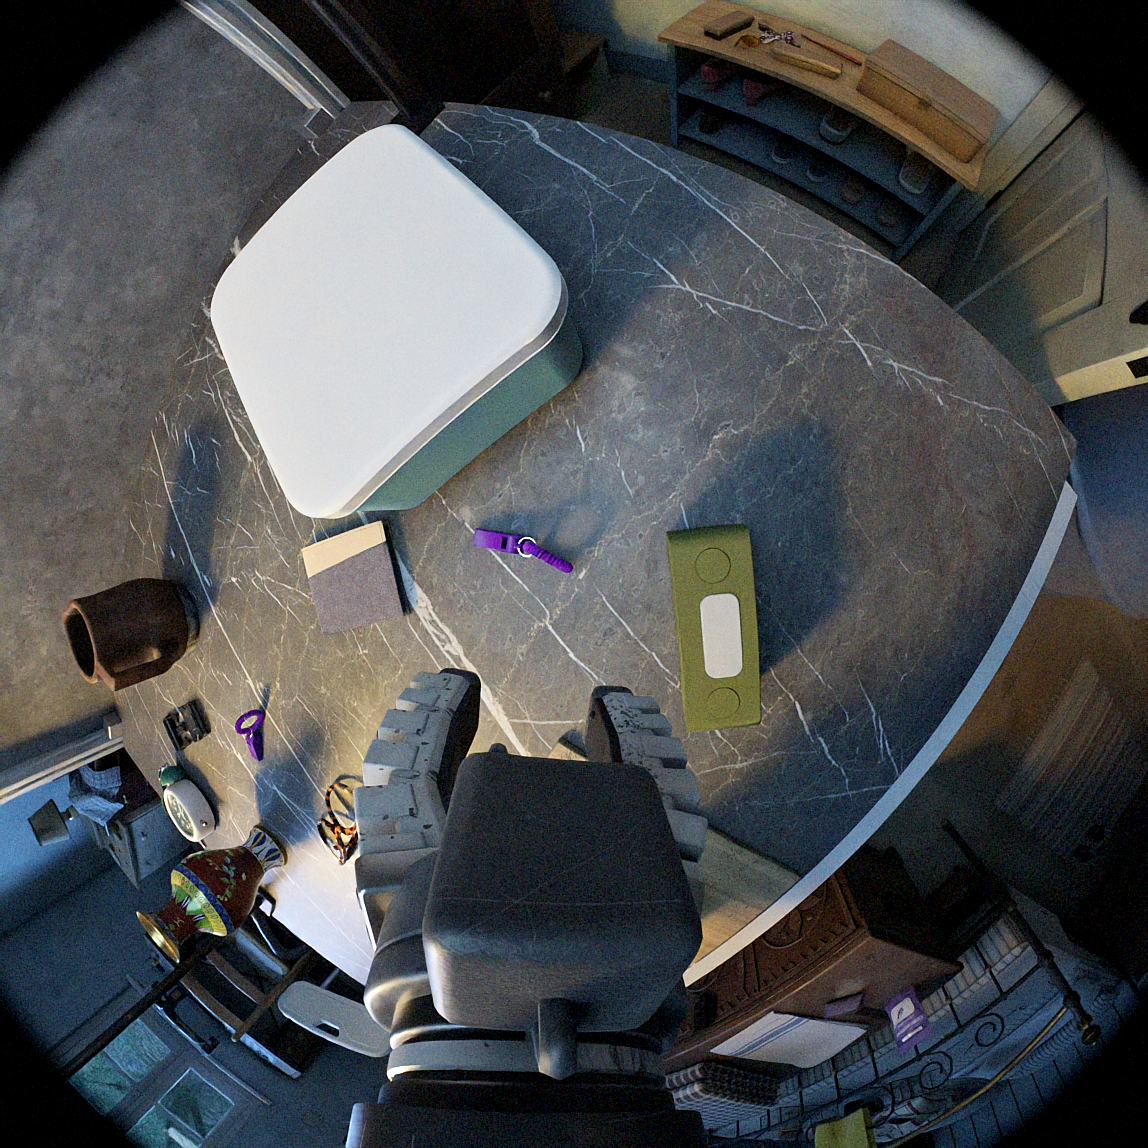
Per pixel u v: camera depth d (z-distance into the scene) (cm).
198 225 34.1
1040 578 29.6
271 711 48.4
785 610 35.5
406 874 6.0
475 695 13.0
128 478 47.8
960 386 29.0
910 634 33.3
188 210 31.0
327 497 27.2
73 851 104.5
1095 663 85.7
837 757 36.1
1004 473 29.1
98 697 56.0
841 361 31.4
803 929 78.5
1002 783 98.8
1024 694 94.7
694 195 31.1
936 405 29.9
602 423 36.2
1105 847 85.6
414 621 42.1
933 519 31.6
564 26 71.0
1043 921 60.4
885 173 61.6
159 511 49.1
